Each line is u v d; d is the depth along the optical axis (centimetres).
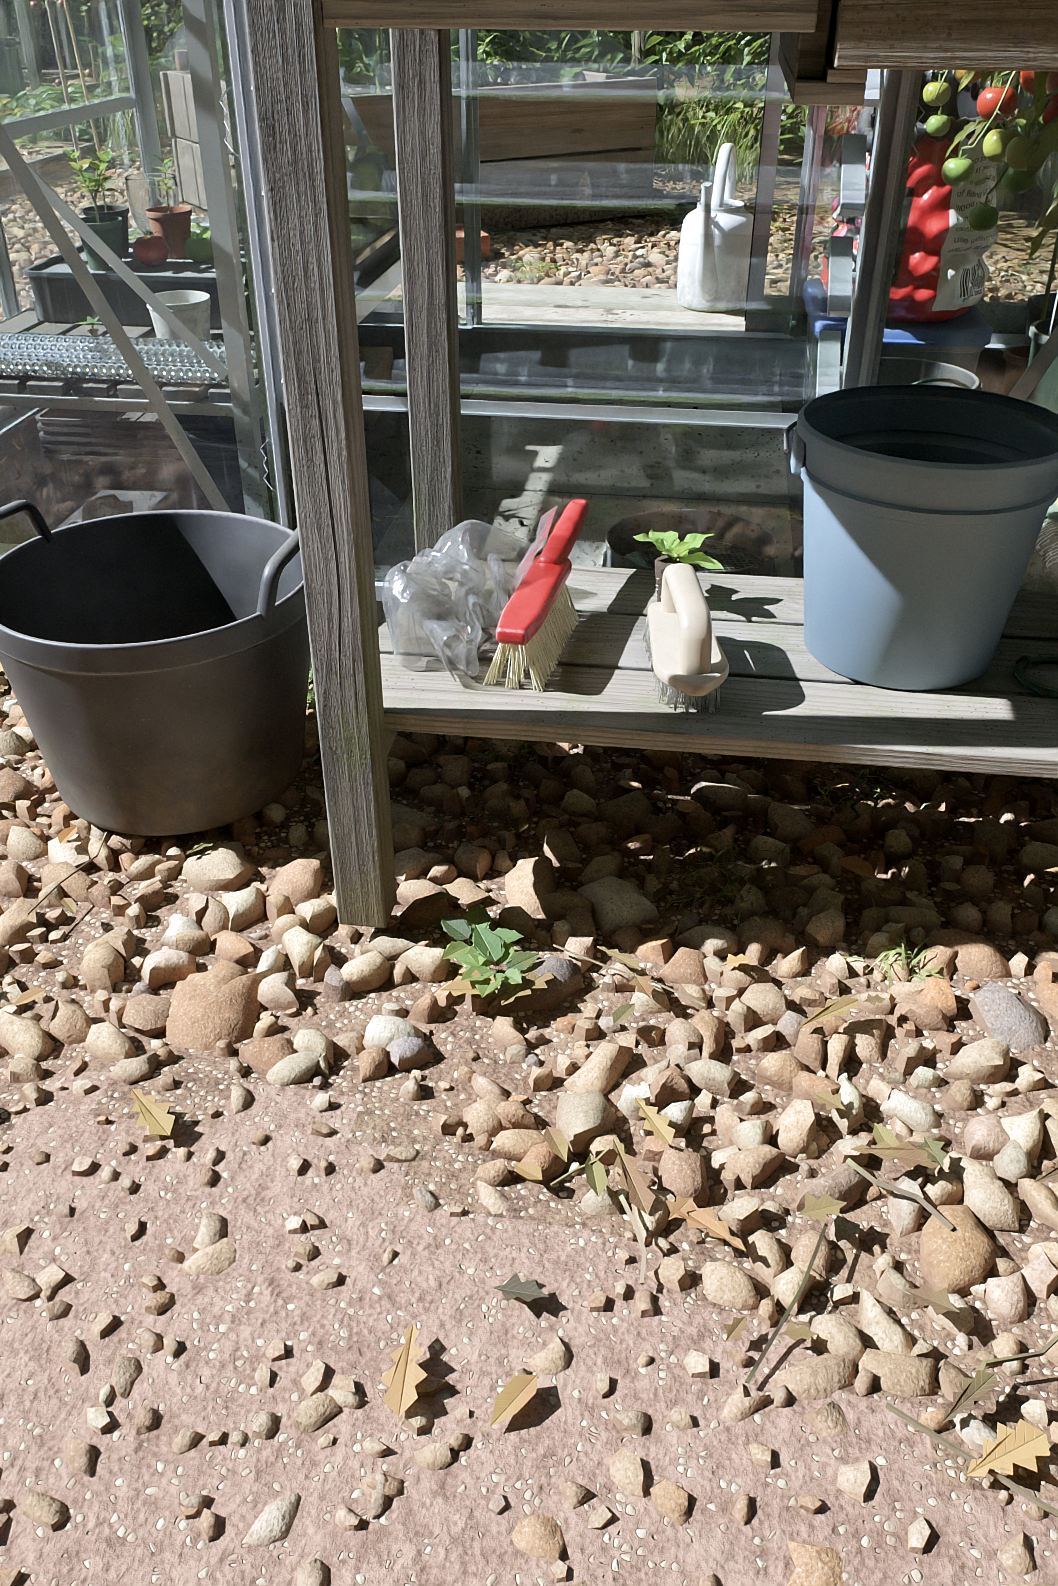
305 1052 101.4
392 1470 74.1
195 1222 88.5
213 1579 69.1
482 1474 73.9
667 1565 69.7
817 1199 90.7
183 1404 77.4
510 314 271.5
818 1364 79.3
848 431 114.5
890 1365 79.4
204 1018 105.3
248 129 125.5
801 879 121.8
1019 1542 70.3
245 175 126.6
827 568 107.6
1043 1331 83.6
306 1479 73.7
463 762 138.3
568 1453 75.0
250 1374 79.1
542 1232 88.0
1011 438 111.4
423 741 142.8
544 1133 93.6
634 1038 105.4
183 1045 104.7
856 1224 88.6
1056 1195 91.7
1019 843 129.5
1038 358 127.6
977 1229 88.1
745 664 114.0
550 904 118.3
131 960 113.5
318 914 117.0
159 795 122.1
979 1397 76.5
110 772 120.2
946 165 162.5
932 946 114.1
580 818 131.5
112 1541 70.7
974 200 193.4
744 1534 71.1
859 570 104.8
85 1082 99.3
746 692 109.7
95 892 120.1
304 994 110.5
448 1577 69.2
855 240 200.6
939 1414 76.4
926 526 99.9
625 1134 97.5
